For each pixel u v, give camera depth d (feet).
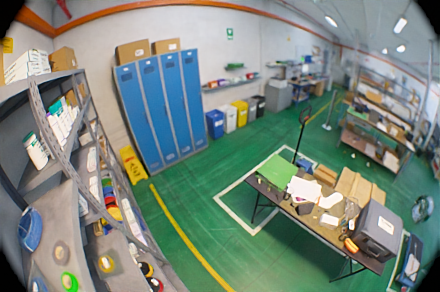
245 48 9.953
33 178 0.973
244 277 3.980
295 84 13.320
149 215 6.127
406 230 2.817
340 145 9.308
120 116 6.863
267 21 9.825
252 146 9.814
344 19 8.130
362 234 2.059
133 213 4.566
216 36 8.141
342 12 6.601
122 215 3.241
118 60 4.912
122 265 1.768
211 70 9.191
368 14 3.412
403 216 3.566
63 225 0.880
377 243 1.674
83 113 3.130
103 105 5.990
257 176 4.546
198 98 7.876
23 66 0.524
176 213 6.272
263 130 11.264
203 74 8.980
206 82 9.396
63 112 1.787
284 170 4.429
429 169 4.625
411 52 4.343
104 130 6.282
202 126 8.898
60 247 0.649
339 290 2.585
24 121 1.296
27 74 0.644
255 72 11.079
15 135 0.928
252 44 10.150
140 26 5.280
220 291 3.591
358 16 5.691
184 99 7.380
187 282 3.854
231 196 6.933
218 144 10.166
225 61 9.497
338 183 4.788
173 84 6.635
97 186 2.491
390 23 3.160
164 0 4.976
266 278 3.844
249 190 7.138
